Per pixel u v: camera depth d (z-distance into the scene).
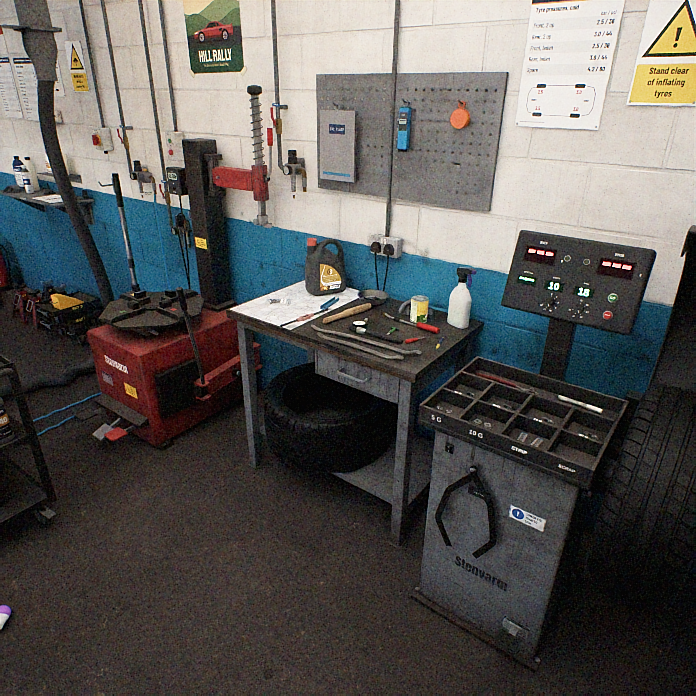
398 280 2.520
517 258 1.785
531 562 1.664
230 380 3.001
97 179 3.793
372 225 2.497
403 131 2.162
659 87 1.653
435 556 1.923
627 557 1.342
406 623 1.969
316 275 2.493
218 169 2.795
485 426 1.626
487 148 2.025
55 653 1.849
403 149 2.187
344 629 1.944
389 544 2.311
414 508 2.516
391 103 2.188
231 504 2.527
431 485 1.809
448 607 1.980
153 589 2.091
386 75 2.167
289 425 2.352
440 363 2.106
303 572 2.173
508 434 1.580
